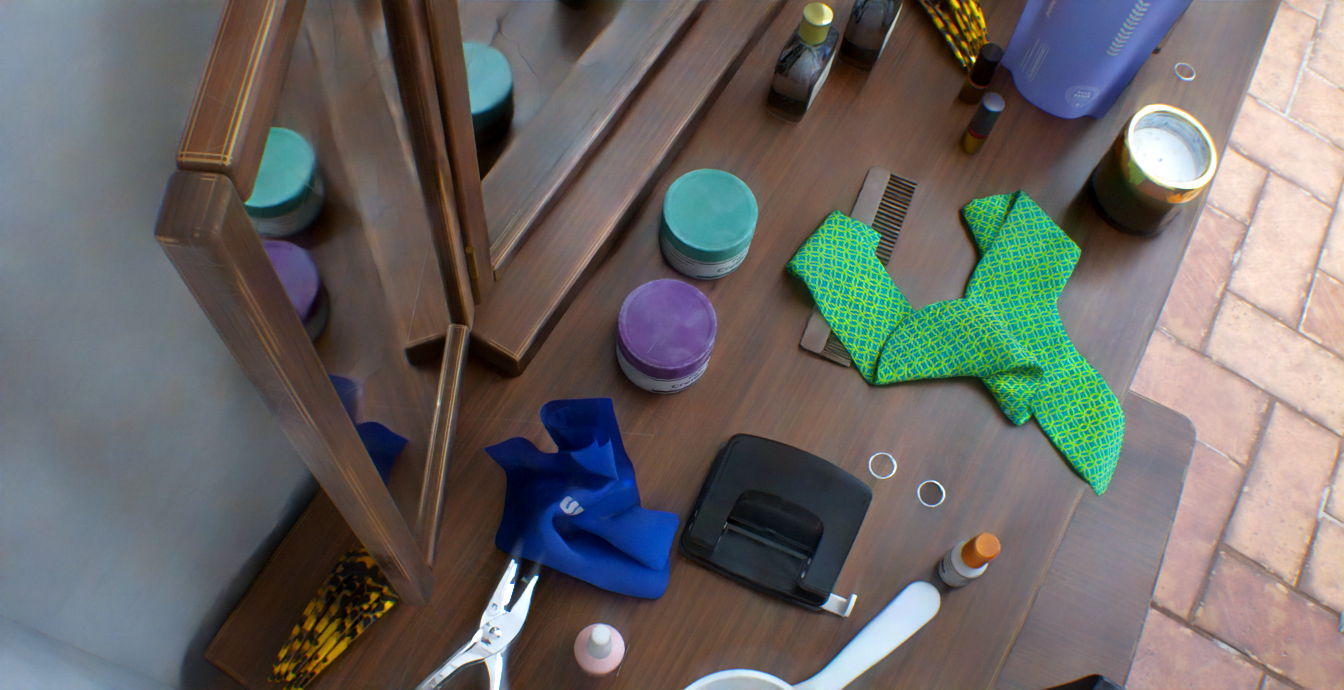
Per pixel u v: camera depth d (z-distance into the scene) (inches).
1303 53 79.58
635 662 30.43
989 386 33.80
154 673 29.07
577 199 34.10
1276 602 63.23
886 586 31.71
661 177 36.20
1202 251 72.02
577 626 30.69
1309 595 63.52
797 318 34.66
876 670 30.79
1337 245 73.18
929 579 31.86
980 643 31.26
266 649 29.79
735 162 36.61
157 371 22.12
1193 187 33.79
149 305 20.70
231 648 29.72
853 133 37.38
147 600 26.65
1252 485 65.98
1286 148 75.93
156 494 24.55
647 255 35.11
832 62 38.44
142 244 19.54
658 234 35.41
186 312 22.04
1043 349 34.73
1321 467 66.76
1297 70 78.86
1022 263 35.43
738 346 34.17
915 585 31.37
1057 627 43.53
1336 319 70.92
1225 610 62.86
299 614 30.23
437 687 29.74
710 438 33.01
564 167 33.49
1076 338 35.11
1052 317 35.13
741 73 37.98
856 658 30.43
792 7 39.24
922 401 33.92
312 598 30.42
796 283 35.11
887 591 31.65
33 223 16.59
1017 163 37.45
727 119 37.22
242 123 11.95
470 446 32.40
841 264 34.79
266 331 13.53
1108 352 35.01
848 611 30.44
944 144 37.50
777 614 31.20
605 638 27.59
